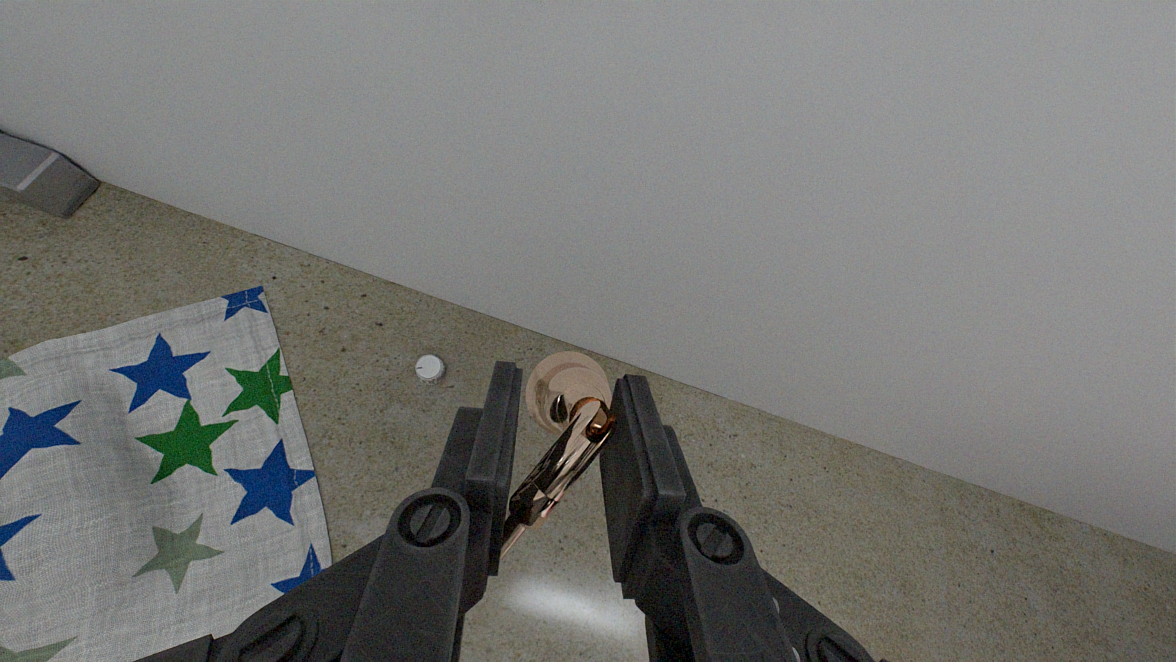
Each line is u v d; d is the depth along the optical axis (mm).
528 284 200
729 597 58
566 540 225
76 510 161
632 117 99
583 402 101
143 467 189
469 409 95
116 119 169
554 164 121
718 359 218
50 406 182
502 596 210
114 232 229
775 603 60
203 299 227
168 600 179
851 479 274
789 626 61
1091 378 142
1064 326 122
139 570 174
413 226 180
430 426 230
